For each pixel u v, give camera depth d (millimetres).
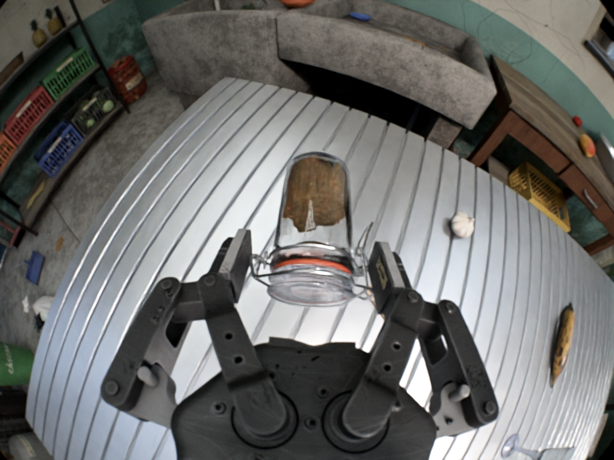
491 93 473
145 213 429
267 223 424
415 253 404
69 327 319
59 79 869
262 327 351
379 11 838
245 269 122
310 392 59
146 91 1781
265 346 71
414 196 459
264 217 429
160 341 69
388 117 1516
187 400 52
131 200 442
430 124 828
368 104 1506
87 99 1410
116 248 395
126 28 1306
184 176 466
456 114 610
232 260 104
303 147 499
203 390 55
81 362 289
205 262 391
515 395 272
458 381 62
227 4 1079
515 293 372
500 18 534
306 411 54
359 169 478
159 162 485
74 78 963
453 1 615
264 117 541
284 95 582
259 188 454
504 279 380
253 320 355
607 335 267
